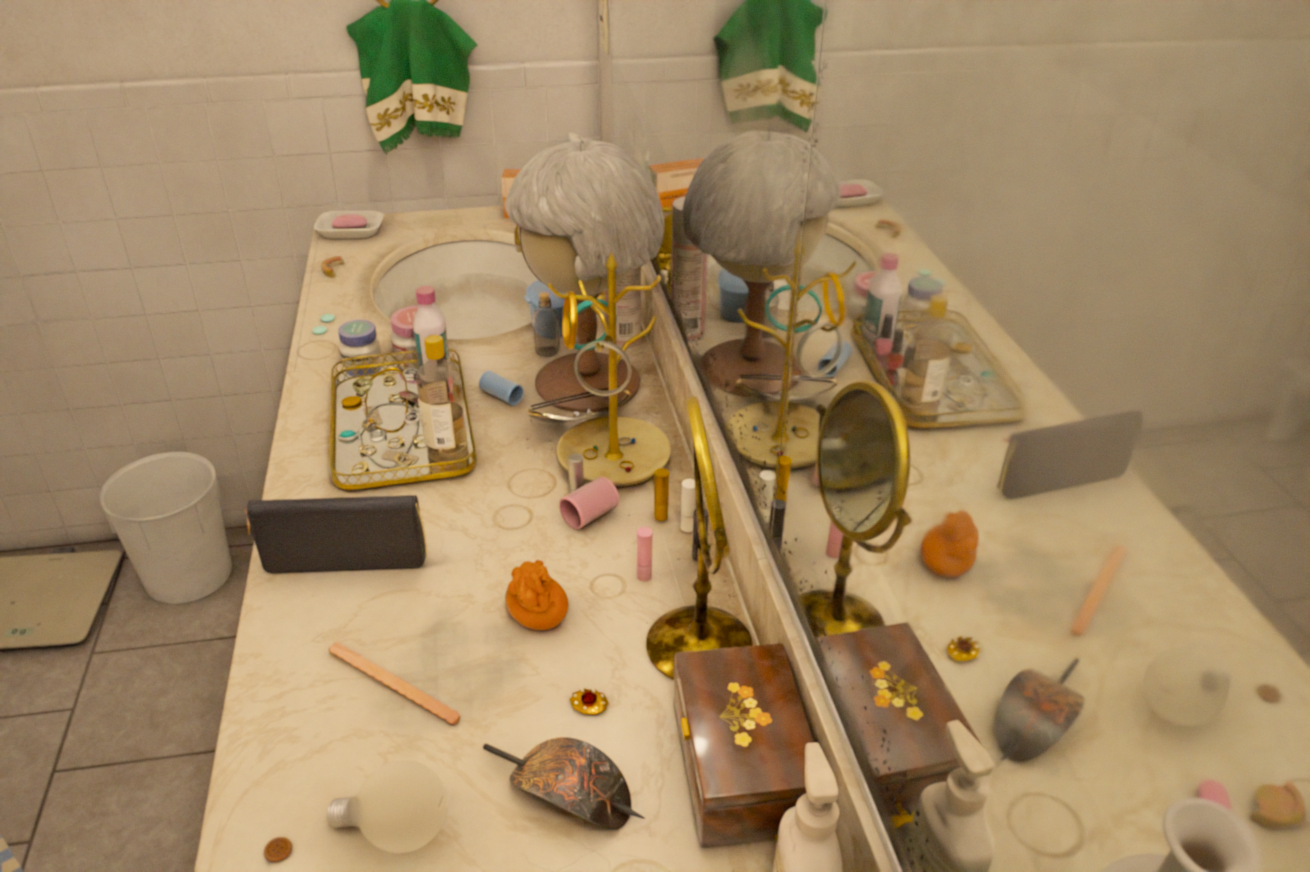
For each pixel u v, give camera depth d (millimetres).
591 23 2044
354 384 1522
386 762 1010
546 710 1066
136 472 2342
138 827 1881
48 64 1897
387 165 2122
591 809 939
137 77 1941
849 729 897
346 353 1594
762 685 994
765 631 1109
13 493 2394
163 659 2213
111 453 2383
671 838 948
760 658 1022
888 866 818
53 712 2093
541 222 1326
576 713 1063
